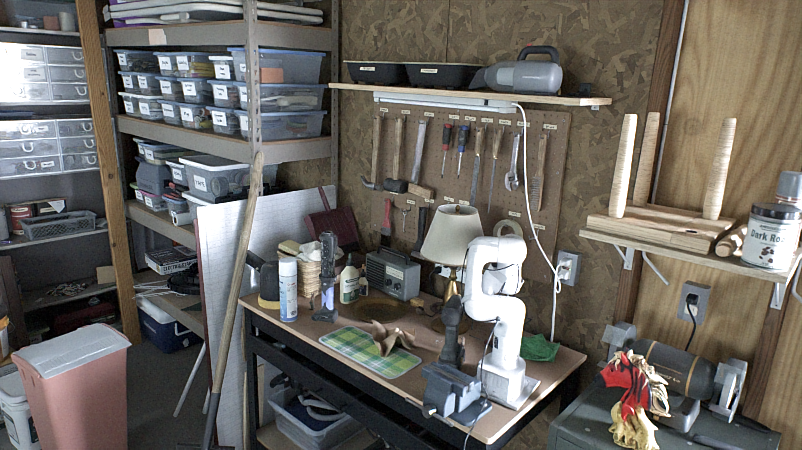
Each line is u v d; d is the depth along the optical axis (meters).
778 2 1.405
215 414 2.100
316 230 2.423
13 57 2.719
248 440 2.358
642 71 1.582
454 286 1.907
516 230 1.893
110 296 3.656
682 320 1.712
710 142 1.569
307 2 2.533
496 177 1.963
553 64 1.575
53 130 2.920
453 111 2.042
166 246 3.552
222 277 2.175
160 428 2.606
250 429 2.303
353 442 2.270
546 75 1.569
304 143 2.380
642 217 1.430
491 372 1.517
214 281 2.150
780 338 1.537
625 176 1.383
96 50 2.973
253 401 2.239
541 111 1.797
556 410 1.994
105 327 2.354
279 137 2.356
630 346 1.598
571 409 1.567
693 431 1.490
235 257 2.205
